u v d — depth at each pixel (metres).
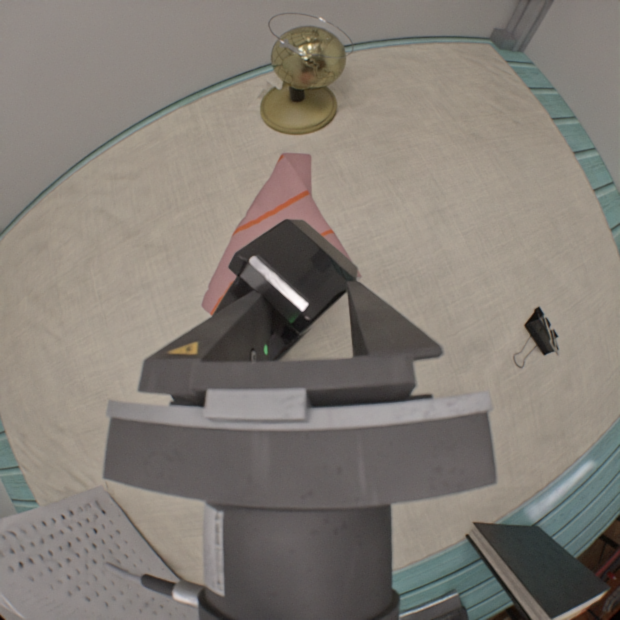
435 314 0.318
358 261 0.327
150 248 0.340
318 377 0.067
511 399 0.303
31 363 0.336
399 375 0.065
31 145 0.268
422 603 0.275
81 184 0.358
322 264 0.174
